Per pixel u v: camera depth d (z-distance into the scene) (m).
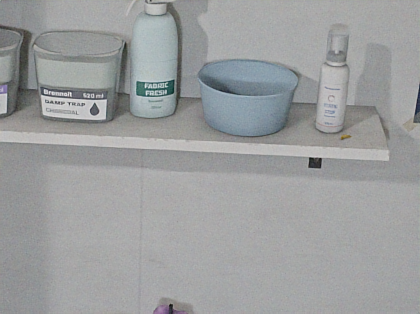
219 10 1.653
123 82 1.706
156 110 1.619
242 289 1.867
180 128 1.598
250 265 1.846
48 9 1.657
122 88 1.711
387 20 1.655
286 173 1.770
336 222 1.807
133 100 1.618
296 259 1.840
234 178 1.776
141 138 1.561
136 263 1.848
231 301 1.878
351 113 1.682
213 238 1.825
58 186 1.788
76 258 1.846
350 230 1.814
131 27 1.667
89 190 1.790
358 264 1.842
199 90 1.710
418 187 1.777
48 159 1.767
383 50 1.676
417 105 1.713
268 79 1.673
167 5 1.651
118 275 1.859
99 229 1.821
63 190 1.791
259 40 1.672
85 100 1.578
